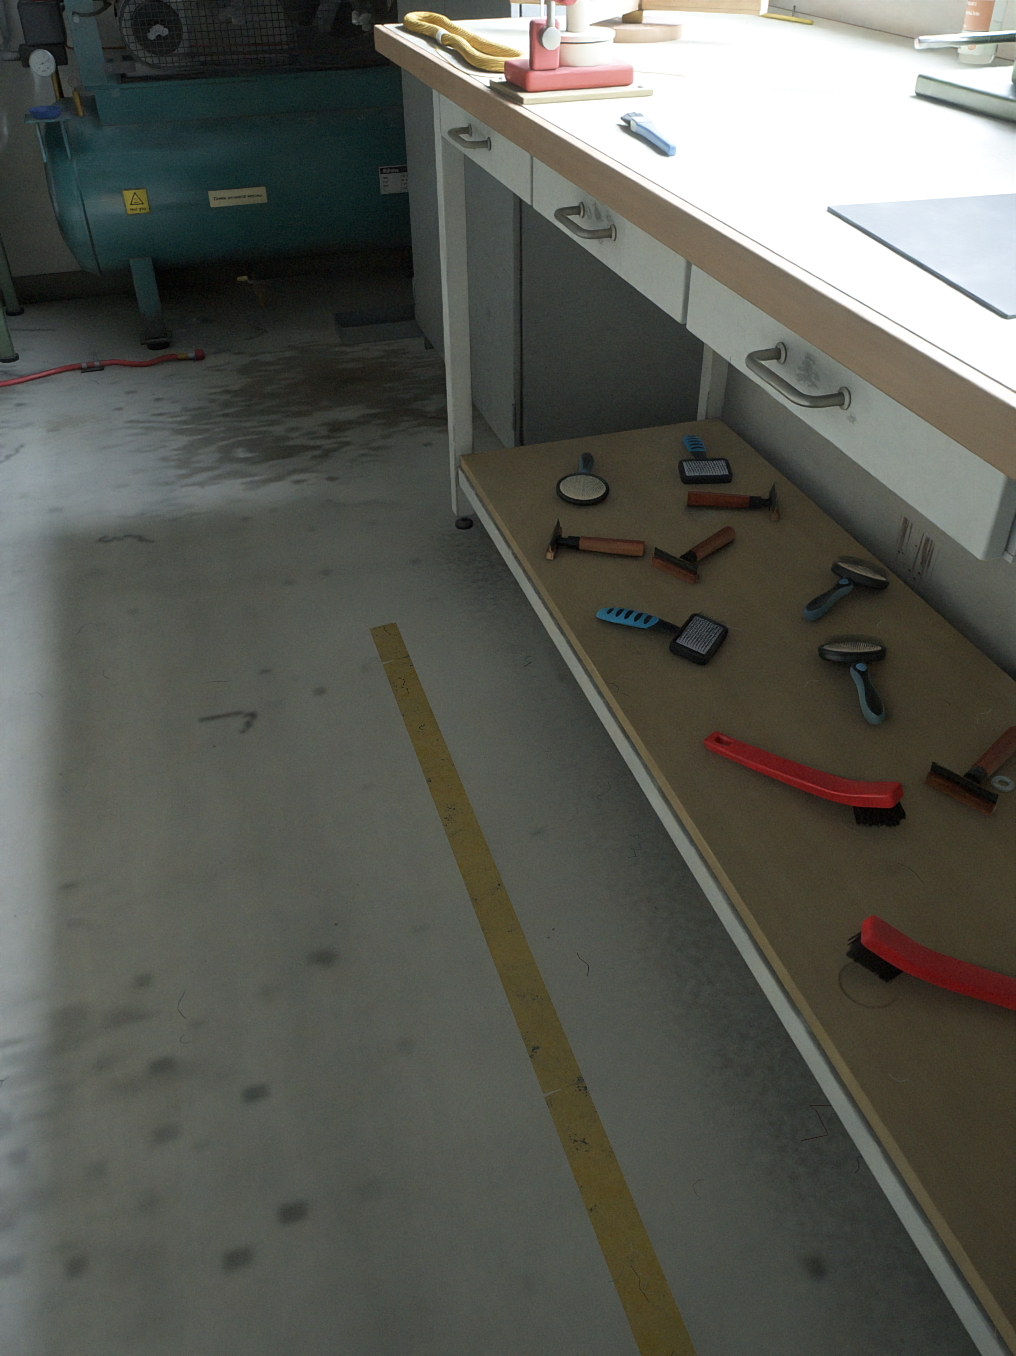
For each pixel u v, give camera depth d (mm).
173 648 1960
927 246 770
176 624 2020
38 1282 1095
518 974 1386
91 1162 1195
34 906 1485
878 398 810
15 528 2313
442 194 1891
